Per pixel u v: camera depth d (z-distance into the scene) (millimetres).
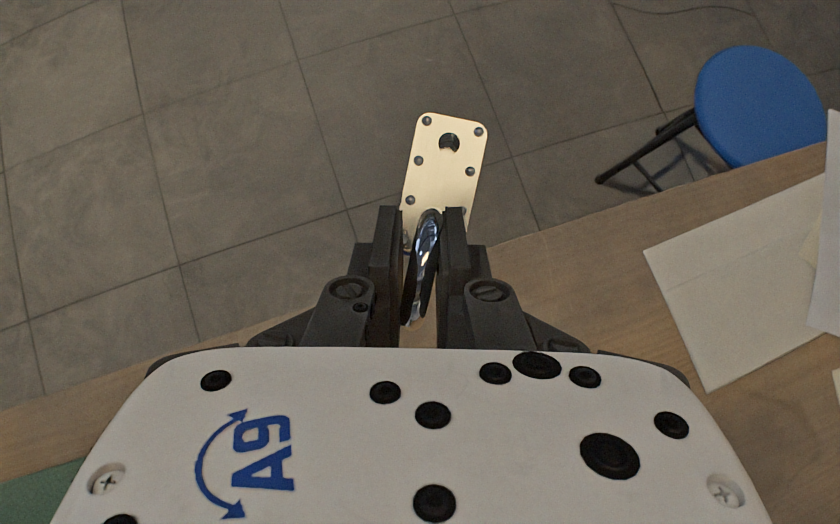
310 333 99
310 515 55
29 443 498
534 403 72
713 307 520
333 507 56
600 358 84
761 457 503
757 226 533
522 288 523
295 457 62
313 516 54
